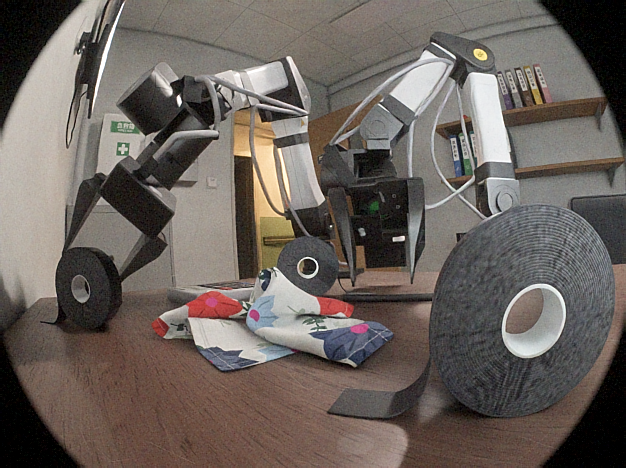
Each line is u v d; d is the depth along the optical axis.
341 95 2.996
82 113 1.347
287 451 0.085
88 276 0.224
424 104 0.405
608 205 0.554
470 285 0.089
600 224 0.573
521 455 0.054
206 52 2.069
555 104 1.248
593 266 0.067
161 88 0.238
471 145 1.882
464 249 0.091
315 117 2.962
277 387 0.141
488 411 0.083
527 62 1.525
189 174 1.912
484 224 0.087
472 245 0.089
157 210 0.211
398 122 0.423
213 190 2.133
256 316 0.236
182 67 1.923
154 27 1.643
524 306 0.220
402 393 0.117
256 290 0.303
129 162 0.206
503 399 0.080
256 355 0.187
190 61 1.969
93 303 0.223
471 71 0.389
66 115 0.660
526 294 0.261
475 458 0.063
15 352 0.118
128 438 0.078
